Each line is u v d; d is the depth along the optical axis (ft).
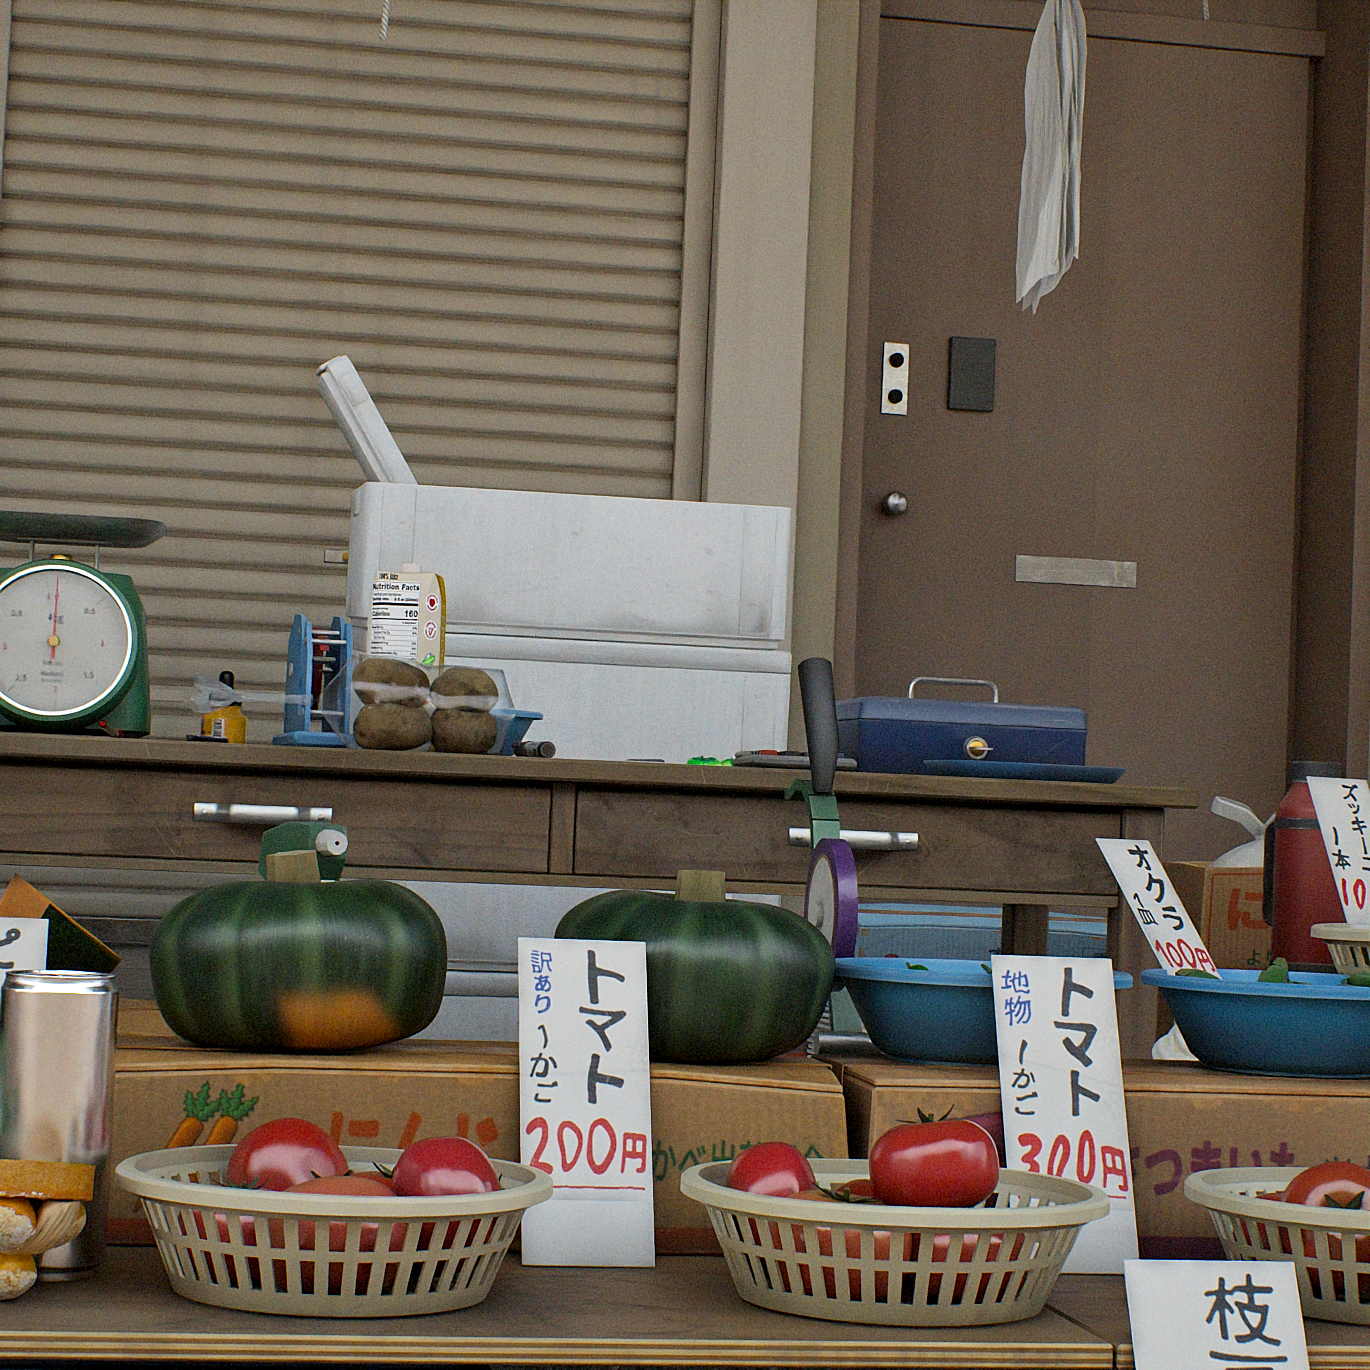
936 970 6.082
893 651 21.652
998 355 21.873
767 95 20.496
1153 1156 5.459
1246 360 22.219
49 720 10.059
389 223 20.357
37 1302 4.533
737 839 10.033
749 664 13.181
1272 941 10.993
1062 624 21.889
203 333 20.089
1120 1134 5.410
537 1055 5.270
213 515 20.051
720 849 10.022
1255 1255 4.932
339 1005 5.272
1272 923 11.007
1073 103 10.432
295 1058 5.238
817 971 5.544
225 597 20.069
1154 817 10.278
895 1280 4.611
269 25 20.232
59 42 19.974
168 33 20.131
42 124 19.935
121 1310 4.496
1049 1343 4.560
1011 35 21.978
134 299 20.012
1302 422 22.438
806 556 20.567
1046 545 21.889
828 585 20.587
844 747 11.011
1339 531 21.663
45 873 19.769
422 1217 4.467
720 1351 4.463
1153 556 22.034
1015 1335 4.619
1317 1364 4.631
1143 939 10.255
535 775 9.834
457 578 12.964
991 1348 4.538
